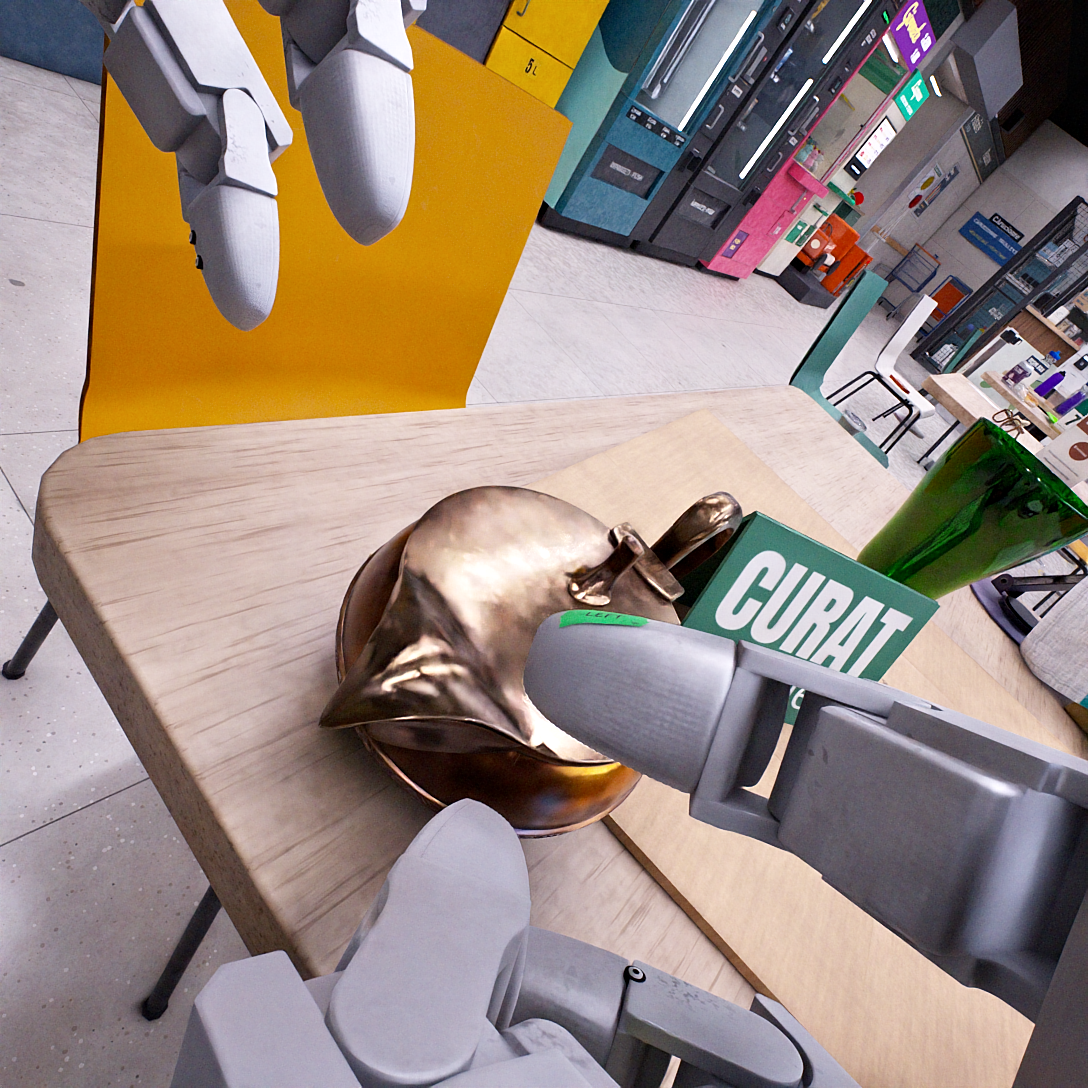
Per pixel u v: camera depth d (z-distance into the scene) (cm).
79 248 135.5
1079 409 404.9
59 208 140.1
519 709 13.2
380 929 5.5
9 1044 60.9
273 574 18.6
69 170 150.4
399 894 6.0
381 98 13.5
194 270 49.4
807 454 55.4
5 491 94.3
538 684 10.5
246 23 41.8
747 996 18.2
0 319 113.2
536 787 13.6
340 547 20.6
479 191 61.7
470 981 5.2
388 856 15.3
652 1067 10.8
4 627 83.0
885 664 26.7
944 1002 21.6
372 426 25.5
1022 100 869.6
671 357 308.6
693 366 318.5
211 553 18.0
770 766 24.7
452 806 8.6
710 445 43.1
